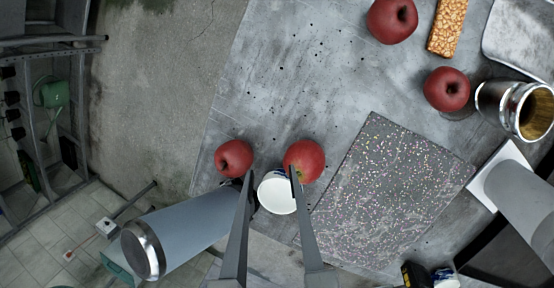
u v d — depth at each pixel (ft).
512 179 0.829
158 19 3.724
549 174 0.828
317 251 0.330
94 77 4.588
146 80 4.315
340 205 1.294
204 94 4.184
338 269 5.437
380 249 1.386
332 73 1.030
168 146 4.884
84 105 5.046
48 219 4.127
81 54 3.734
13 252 2.876
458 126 0.990
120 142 5.224
